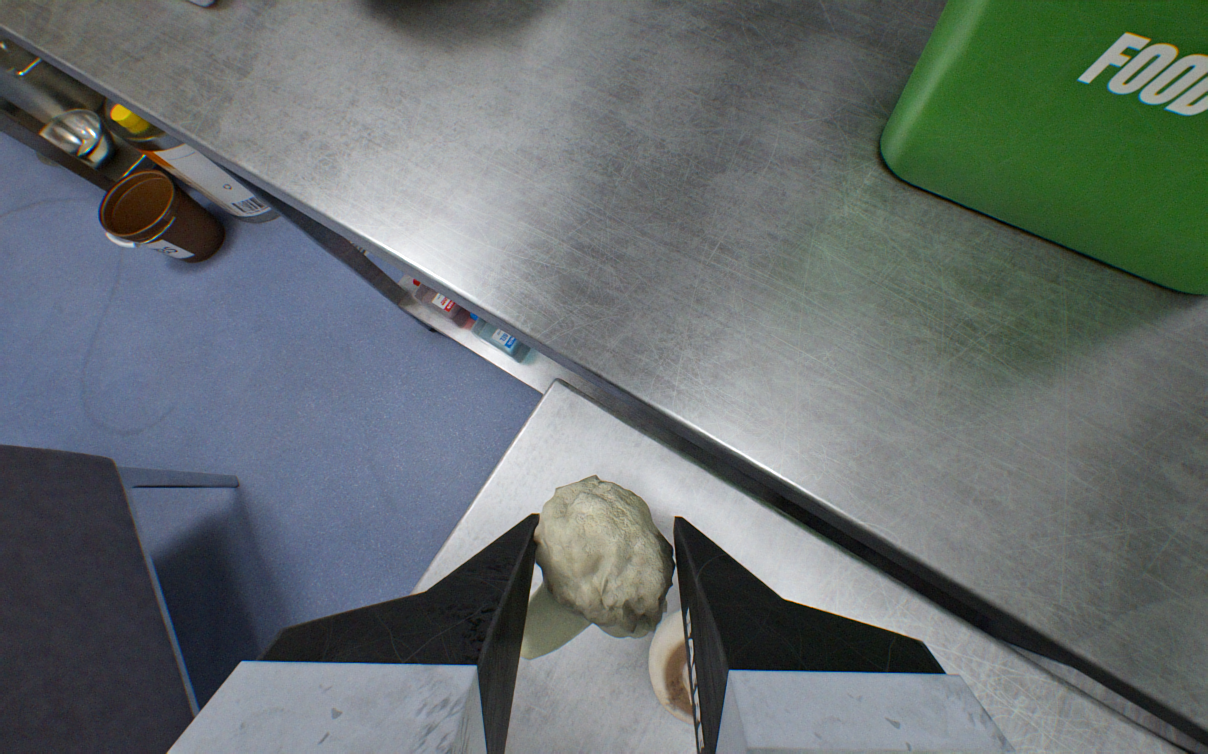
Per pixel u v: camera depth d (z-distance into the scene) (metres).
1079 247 0.266
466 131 0.337
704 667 0.089
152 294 1.408
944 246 0.281
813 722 0.066
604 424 0.255
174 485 1.045
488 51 0.357
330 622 0.082
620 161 0.318
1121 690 0.229
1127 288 0.265
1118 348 0.255
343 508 1.173
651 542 0.117
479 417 1.213
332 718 0.064
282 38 0.380
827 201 0.296
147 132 1.144
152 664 0.781
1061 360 0.256
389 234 0.317
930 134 0.256
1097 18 0.178
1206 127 0.189
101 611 0.761
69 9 0.413
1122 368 0.252
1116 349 0.255
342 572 1.129
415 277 0.338
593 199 0.311
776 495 0.909
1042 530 0.233
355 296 1.348
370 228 0.319
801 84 0.324
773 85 0.326
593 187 0.314
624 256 0.297
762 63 0.332
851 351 0.267
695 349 0.275
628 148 0.321
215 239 1.414
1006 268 0.274
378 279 1.007
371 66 0.363
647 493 0.242
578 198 0.312
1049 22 0.186
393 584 1.111
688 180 0.309
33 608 0.687
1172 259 0.243
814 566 0.226
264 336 1.334
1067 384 0.252
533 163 0.324
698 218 0.300
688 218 0.301
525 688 0.221
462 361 1.262
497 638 0.085
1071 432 0.245
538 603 0.122
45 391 1.342
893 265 0.280
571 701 0.218
